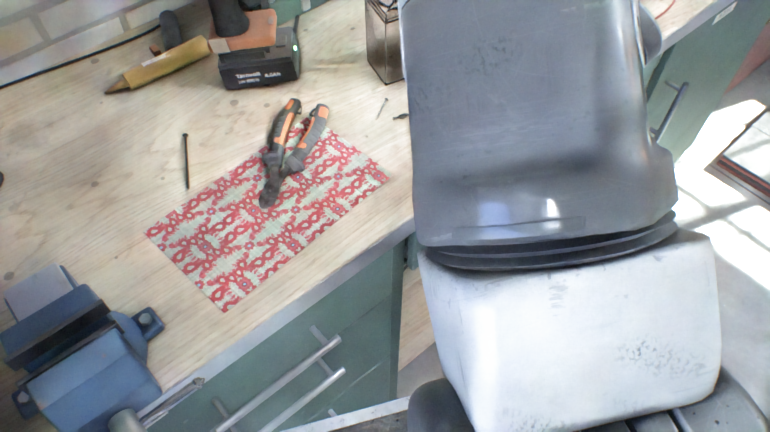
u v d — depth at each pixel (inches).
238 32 35.29
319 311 33.69
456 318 7.68
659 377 7.61
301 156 33.95
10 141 35.58
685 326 7.46
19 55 38.49
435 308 8.52
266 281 30.25
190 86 38.29
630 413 7.85
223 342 28.38
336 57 39.91
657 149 7.69
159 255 31.11
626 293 7.20
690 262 7.37
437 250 8.22
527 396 7.33
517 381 7.26
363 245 31.49
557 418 7.57
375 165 34.54
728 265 70.30
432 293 8.52
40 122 36.46
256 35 35.25
